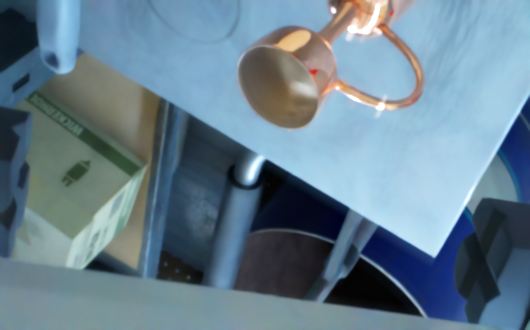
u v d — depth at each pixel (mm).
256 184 744
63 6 484
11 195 114
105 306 80
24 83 614
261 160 719
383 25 424
